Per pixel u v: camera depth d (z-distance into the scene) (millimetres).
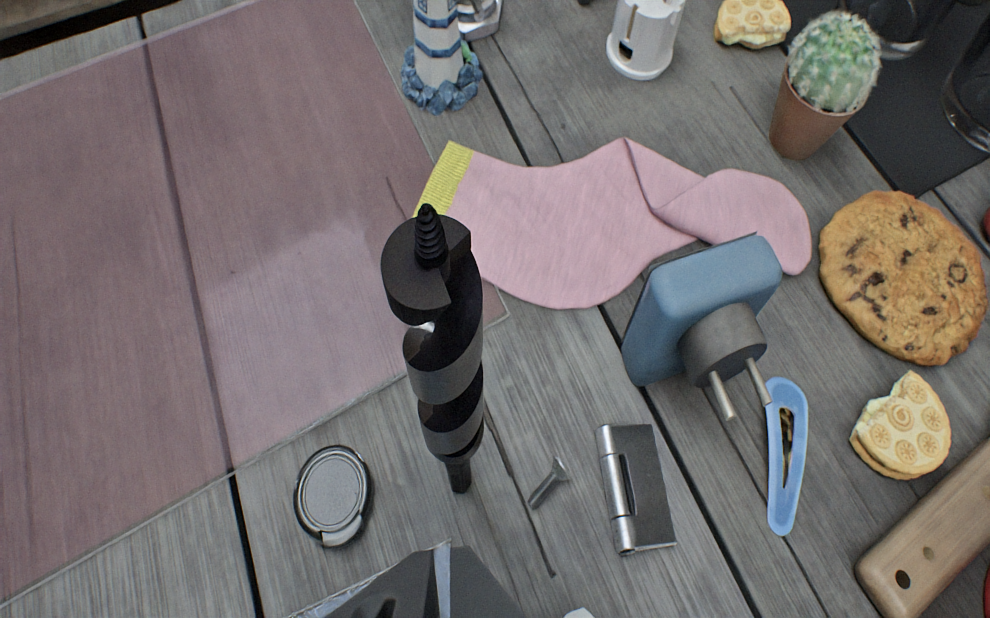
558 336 325
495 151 377
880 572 264
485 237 345
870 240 334
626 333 313
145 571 273
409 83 390
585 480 293
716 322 256
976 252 335
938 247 333
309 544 279
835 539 284
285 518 283
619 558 279
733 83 405
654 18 369
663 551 280
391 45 413
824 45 326
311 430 301
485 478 293
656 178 358
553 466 288
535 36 420
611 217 355
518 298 334
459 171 366
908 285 320
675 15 373
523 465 296
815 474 297
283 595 270
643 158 363
